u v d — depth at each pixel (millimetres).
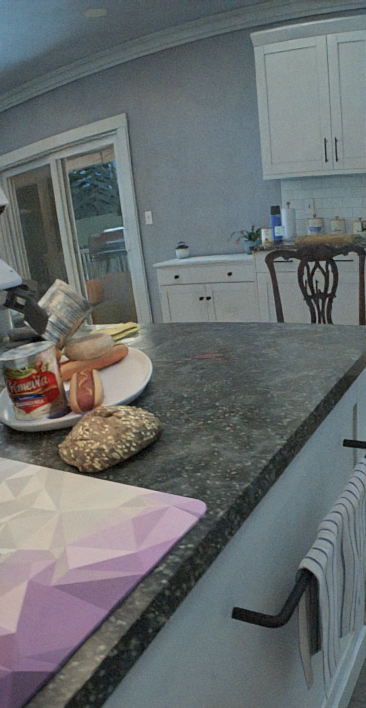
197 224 3789
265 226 3618
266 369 744
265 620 510
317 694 985
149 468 494
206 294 3655
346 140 2818
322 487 809
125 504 431
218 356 824
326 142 2858
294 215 3359
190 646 464
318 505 802
